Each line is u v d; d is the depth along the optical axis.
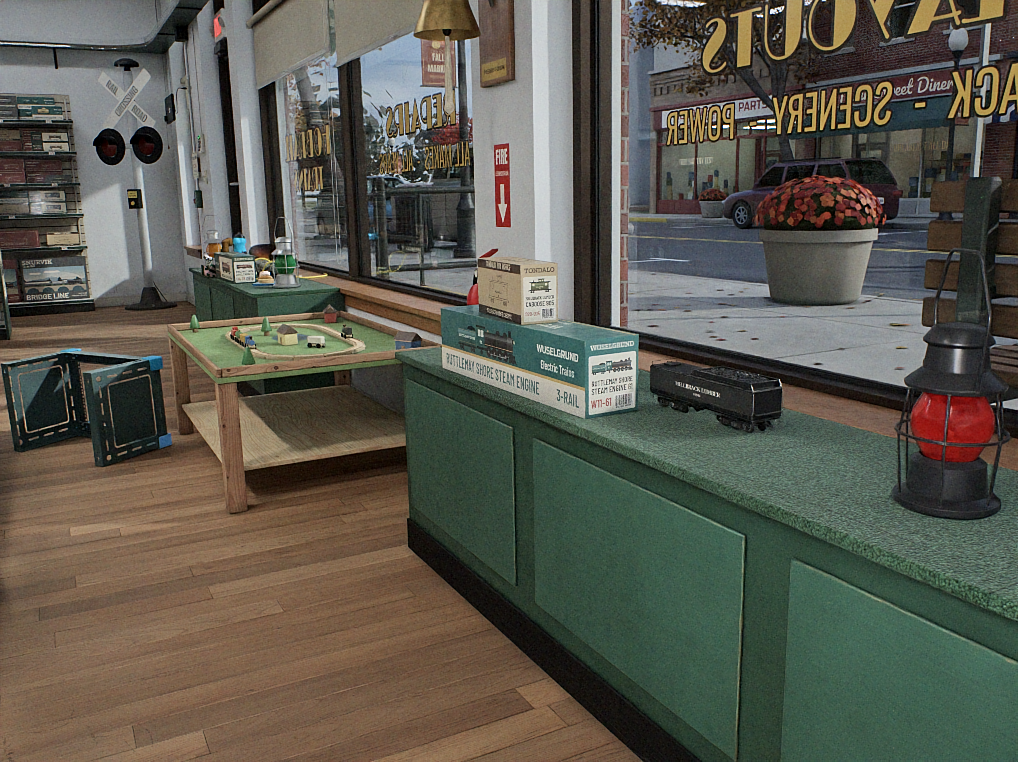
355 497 2.987
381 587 2.291
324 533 2.671
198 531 2.707
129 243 8.765
